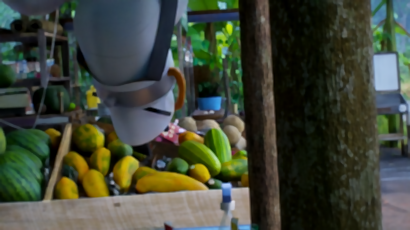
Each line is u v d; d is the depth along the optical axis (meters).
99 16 0.900
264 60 2.304
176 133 5.066
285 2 0.775
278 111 0.792
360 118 0.772
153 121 0.986
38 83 7.854
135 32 0.901
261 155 2.310
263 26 2.302
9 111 4.909
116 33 0.899
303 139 0.772
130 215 3.927
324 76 0.765
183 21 8.111
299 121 0.774
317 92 0.767
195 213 3.922
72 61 16.057
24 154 4.267
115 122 0.982
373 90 0.788
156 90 0.953
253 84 2.308
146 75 0.925
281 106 0.787
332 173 0.766
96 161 4.299
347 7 0.766
